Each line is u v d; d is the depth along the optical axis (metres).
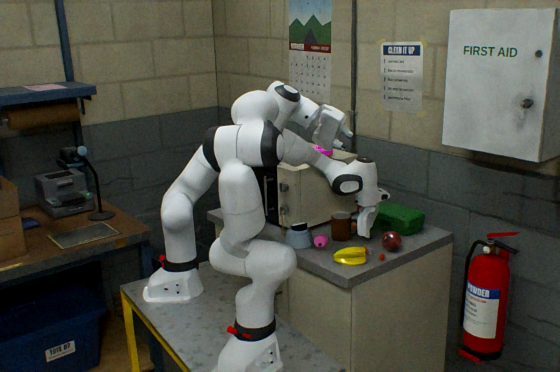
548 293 1.990
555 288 1.965
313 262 2.020
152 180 3.243
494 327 2.035
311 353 1.719
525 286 2.055
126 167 3.124
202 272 2.267
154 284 2.042
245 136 1.434
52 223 2.548
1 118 2.664
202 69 3.287
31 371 2.438
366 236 2.198
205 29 3.240
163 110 3.187
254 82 3.075
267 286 1.553
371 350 2.070
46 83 2.739
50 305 2.590
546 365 2.058
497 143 1.849
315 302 2.141
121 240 2.364
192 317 1.938
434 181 2.271
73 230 2.453
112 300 3.256
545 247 1.960
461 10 1.847
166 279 2.039
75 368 2.575
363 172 2.066
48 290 2.730
